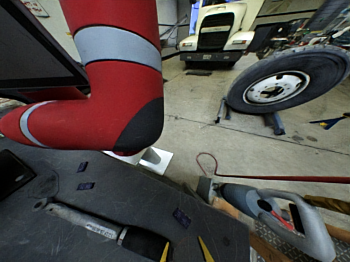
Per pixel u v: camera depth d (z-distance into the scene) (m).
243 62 4.538
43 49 0.101
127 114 0.109
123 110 0.106
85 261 0.176
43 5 1.841
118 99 0.101
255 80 1.152
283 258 0.353
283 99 1.241
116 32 0.078
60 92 0.167
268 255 0.378
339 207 0.143
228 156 1.127
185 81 3.075
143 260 0.173
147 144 0.152
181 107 1.962
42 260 0.180
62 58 0.108
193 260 0.171
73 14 0.074
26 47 0.099
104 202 0.240
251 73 1.100
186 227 0.195
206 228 0.198
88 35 0.078
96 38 0.079
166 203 0.231
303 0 9.604
